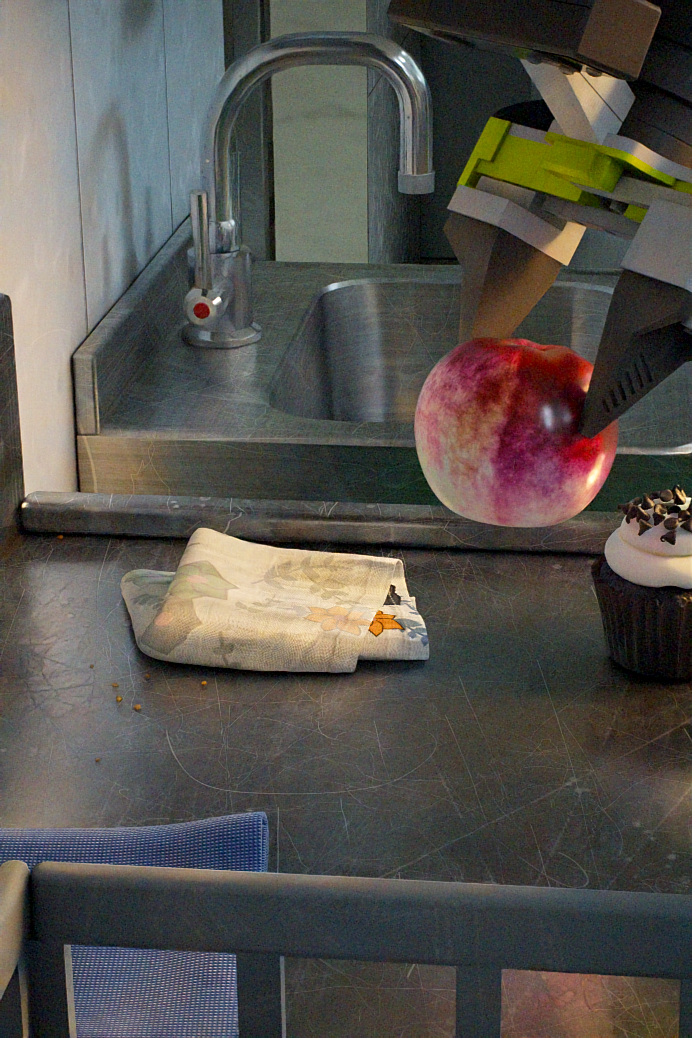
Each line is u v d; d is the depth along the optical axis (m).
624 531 0.878
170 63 1.439
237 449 1.203
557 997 0.670
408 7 0.777
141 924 0.560
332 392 1.517
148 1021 0.643
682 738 0.835
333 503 1.031
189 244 1.452
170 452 1.208
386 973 0.684
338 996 0.672
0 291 1.054
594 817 0.777
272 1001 0.565
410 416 1.553
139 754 0.826
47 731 0.845
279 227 2.692
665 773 0.808
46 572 0.999
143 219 1.373
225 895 0.553
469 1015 0.560
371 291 1.528
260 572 0.946
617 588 0.877
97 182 1.245
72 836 0.742
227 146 1.336
